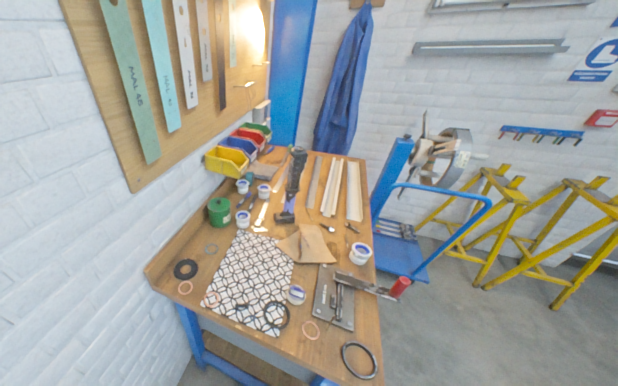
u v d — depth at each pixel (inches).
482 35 49.18
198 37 26.14
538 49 45.14
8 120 13.02
